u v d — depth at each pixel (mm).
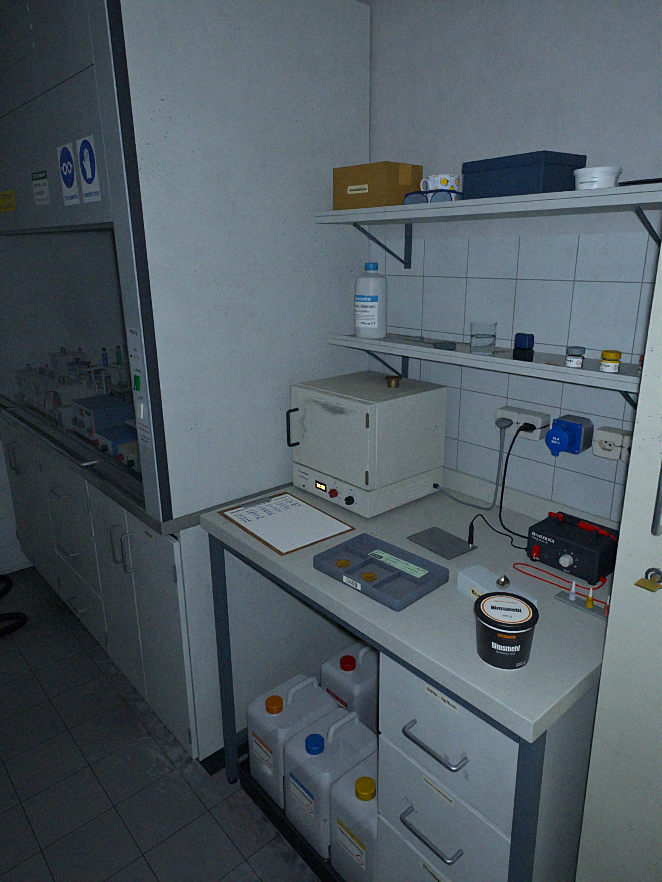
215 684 1824
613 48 1243
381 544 1418
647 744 945
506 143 1454
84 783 1904
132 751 2019
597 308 1368
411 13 1582
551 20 1323
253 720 1780
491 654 1018
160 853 1684
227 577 1767
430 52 1562
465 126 1527
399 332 1832
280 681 2005
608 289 1342
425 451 1661
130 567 1922
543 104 1370
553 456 1524
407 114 1653
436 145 1602
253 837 1723
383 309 1716
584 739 1157
